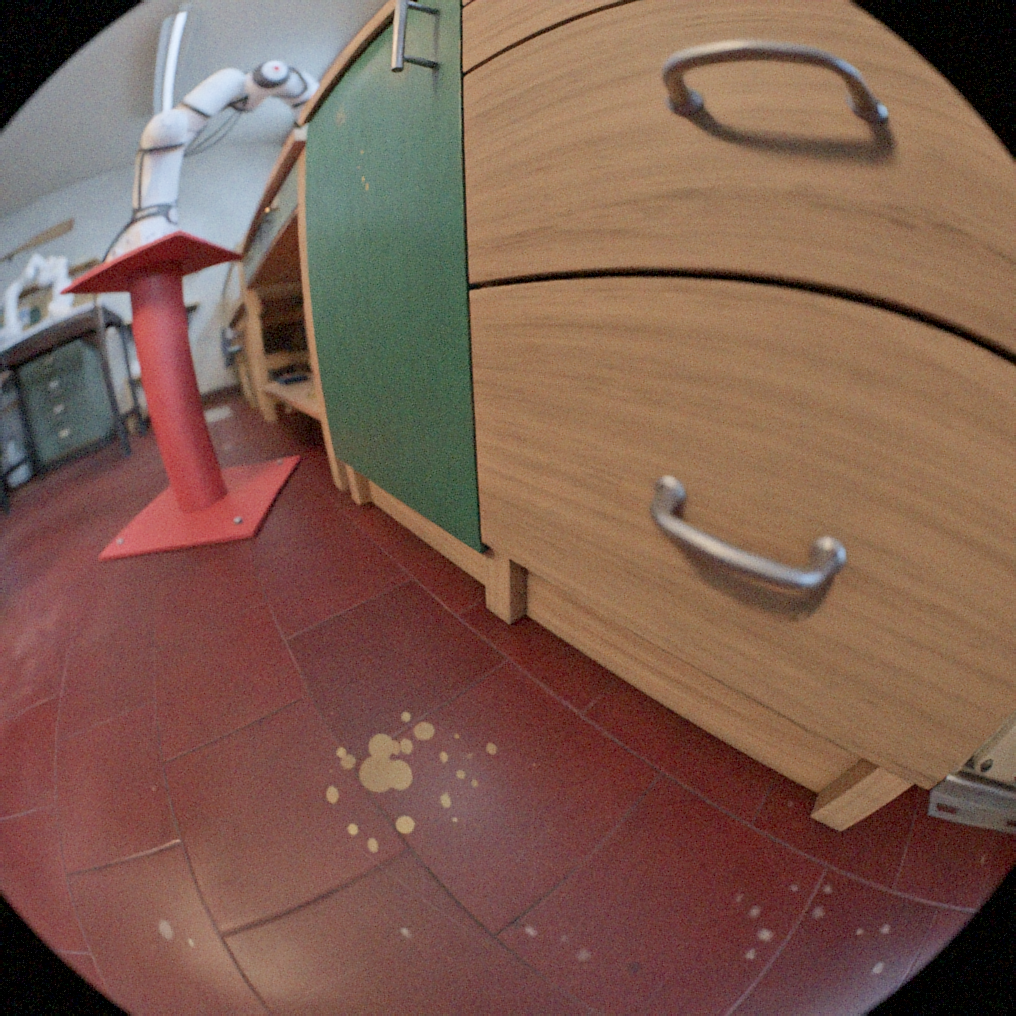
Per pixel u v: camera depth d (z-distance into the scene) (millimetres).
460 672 379
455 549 535
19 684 216
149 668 335
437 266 281
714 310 145
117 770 199
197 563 551
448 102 186
